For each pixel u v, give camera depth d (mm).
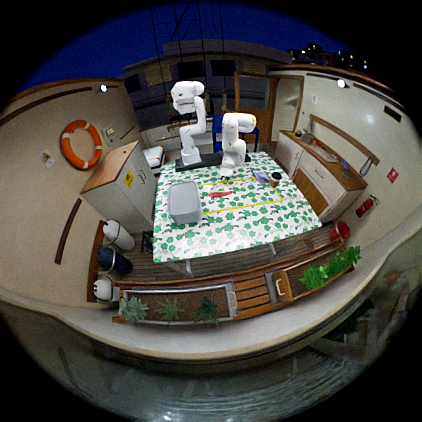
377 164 470
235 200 712
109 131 1287
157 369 183
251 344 239
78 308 535
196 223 651
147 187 1640
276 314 466
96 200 1060
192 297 496
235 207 684
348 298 224
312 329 207
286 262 657
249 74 1365
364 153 610
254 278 637
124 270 1174
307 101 1088
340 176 867
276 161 2019
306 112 1263
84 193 941
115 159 1170
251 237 577
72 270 674
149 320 427
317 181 1203
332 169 935
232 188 767
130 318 359
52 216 575
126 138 1894
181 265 1413
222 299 480
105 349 201
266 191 731
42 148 379
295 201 668
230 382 140
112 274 1202
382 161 383
